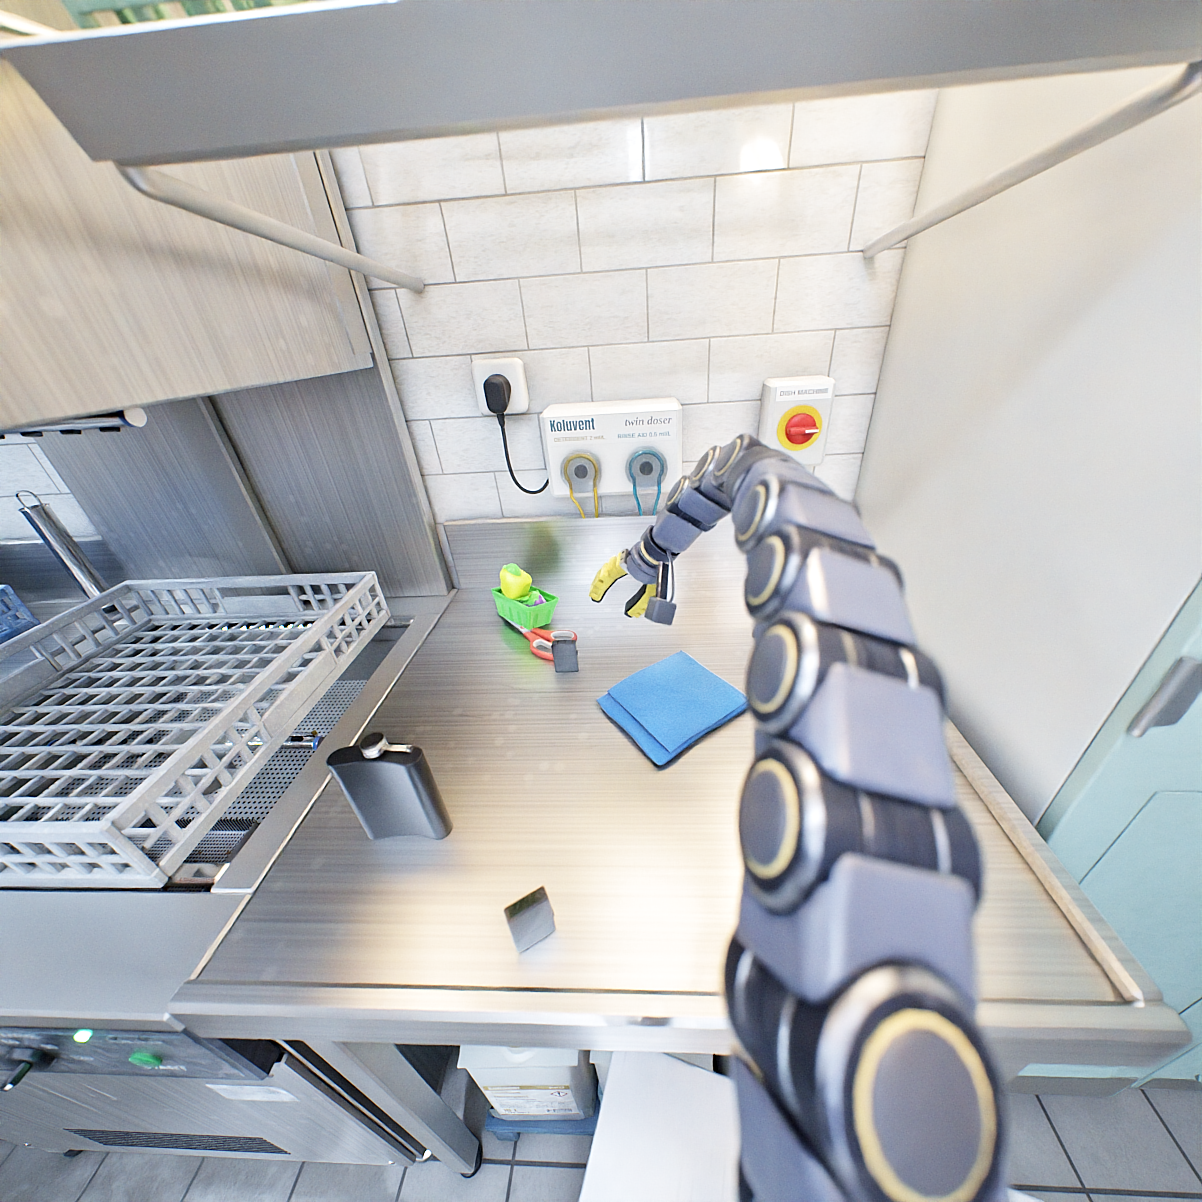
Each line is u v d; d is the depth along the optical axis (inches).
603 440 29.20
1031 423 18.16
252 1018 14.32
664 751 22.01
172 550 36.10
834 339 28.84
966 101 21.10
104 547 37.58
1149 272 13.79
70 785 30.78
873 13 9.31
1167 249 13.30
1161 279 13.48
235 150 11.72
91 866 18.14
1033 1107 33.79
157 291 15.61
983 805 19.12
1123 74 14.33
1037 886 16.39
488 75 10.08
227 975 15.57
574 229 26.53
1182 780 16.00
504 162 25.15
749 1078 5.62
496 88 10.25
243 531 33.99
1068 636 16.86
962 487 22.23
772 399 28.25
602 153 24.81
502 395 28.62
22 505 34.07
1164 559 13.65
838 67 9.96
